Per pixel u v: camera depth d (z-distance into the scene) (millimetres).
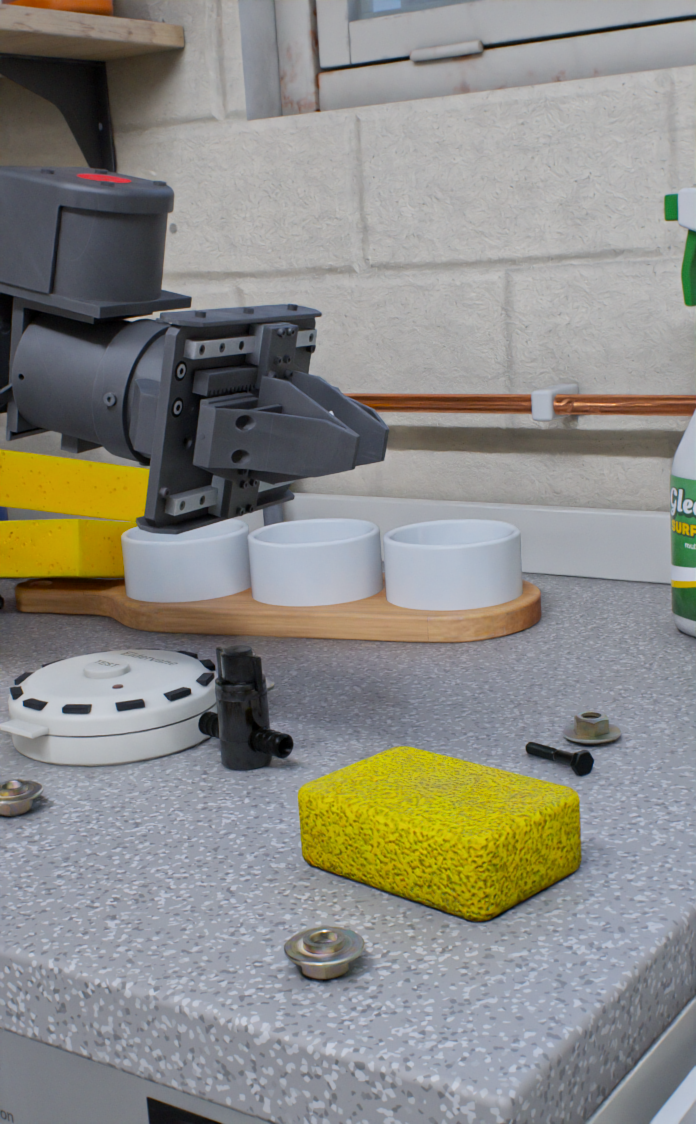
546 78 1095
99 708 753
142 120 1252
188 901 593
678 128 997
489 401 1073
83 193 623
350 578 988
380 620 952
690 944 559
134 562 1029
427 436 1160
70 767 758
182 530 617
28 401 666
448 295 1123
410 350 1152
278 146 1181
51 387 655
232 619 990
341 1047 480
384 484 1192
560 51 1085
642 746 734
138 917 582
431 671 883
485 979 516
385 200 1136
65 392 652
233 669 729
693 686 823
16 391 666
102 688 772
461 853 553
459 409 1088
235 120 1199
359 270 1163
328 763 739
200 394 604
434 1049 474
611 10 1057
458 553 942
